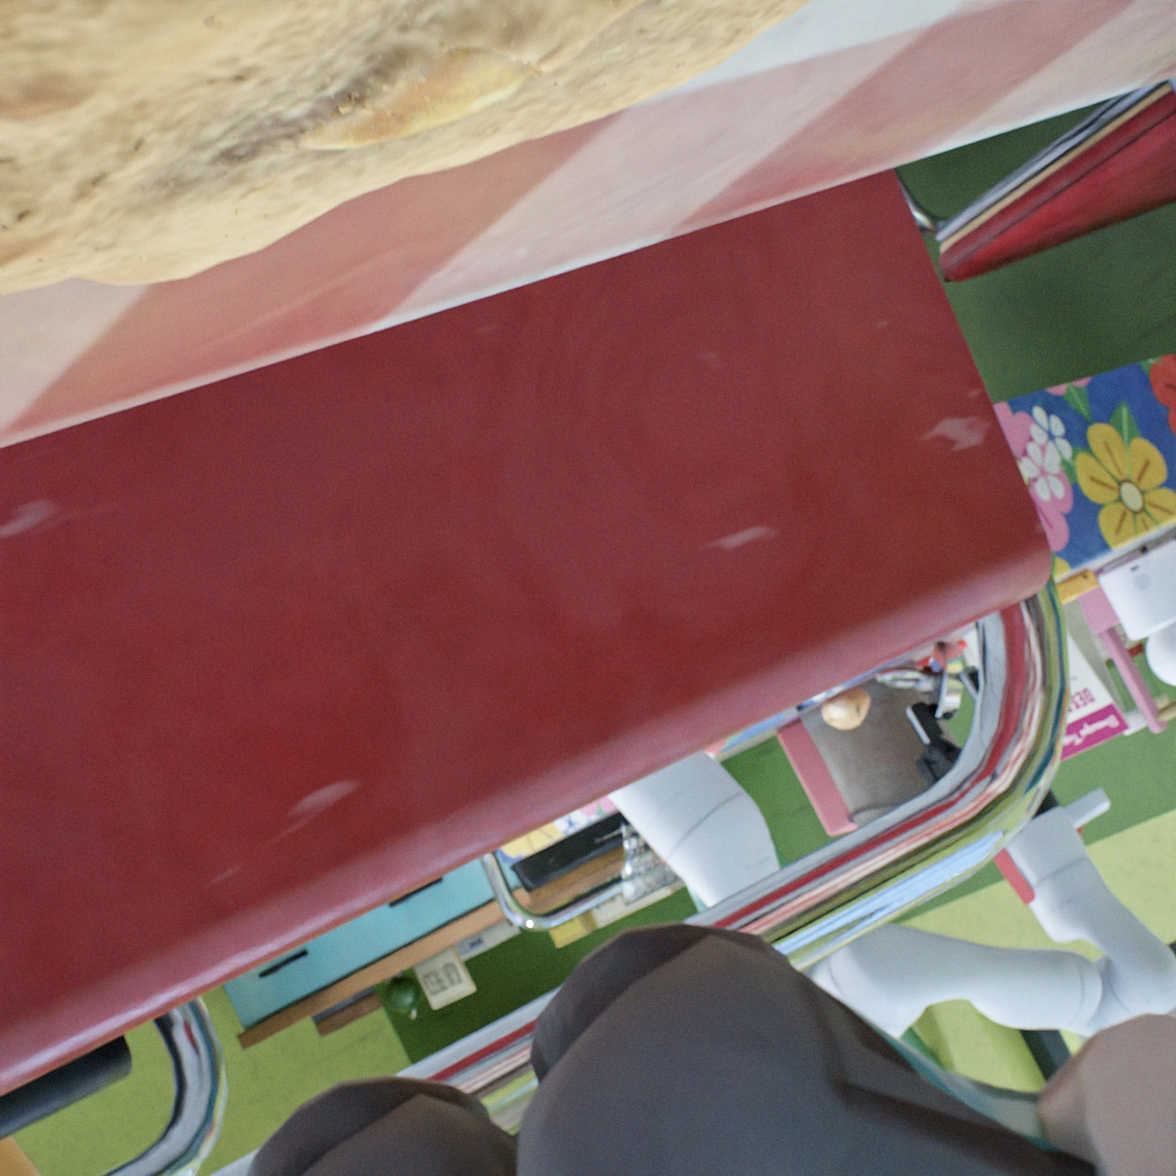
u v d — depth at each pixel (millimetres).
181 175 125
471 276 234
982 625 695
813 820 4081
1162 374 2750
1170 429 2735
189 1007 1199
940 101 259
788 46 212
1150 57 290
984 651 694
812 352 639
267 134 125
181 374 218
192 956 527
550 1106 61
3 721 515
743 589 617
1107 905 2653
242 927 534
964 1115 61
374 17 114
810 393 636
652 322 619
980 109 272
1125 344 3452
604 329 613
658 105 210
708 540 615
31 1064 506
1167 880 3655
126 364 207
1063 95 286
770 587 620
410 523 576
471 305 597
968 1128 61
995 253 2713
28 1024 503
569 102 144
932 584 641
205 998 4809
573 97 144
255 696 547
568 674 589
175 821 531
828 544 630
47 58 103
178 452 551
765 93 223
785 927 624
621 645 597
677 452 616
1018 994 2532
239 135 123
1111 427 2699
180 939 525
